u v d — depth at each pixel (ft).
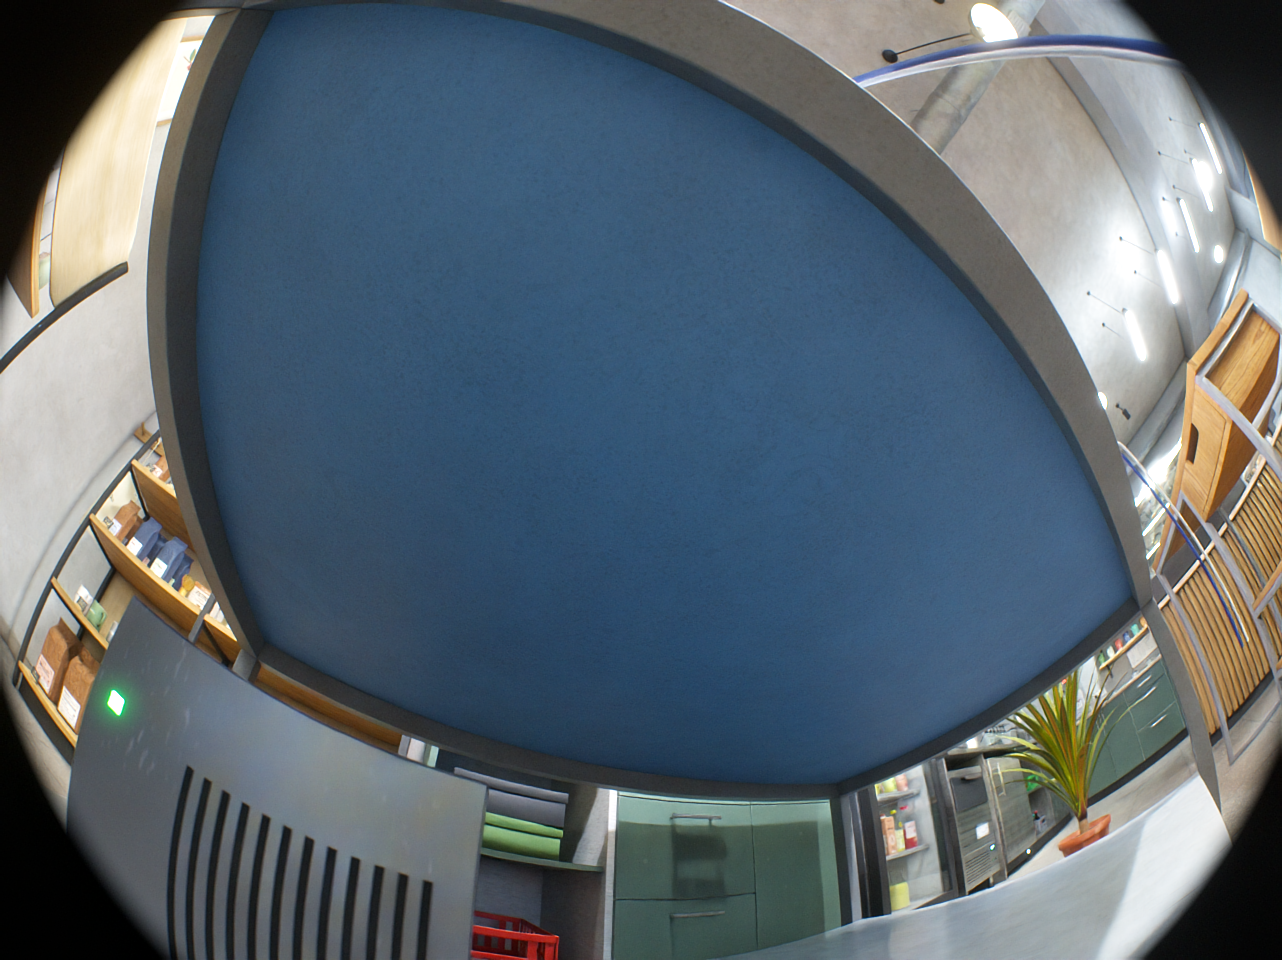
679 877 2.905
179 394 0.873
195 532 1.256
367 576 1.577
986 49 0.253
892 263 0.839
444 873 0.380
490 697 2.231
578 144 0.706
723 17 0.421
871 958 1.218
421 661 2.015
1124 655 7.744
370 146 0.643
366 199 0.728
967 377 1.006
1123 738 5.640
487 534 1.395
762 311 0.942
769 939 2.571
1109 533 1.428
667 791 3.082
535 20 0.473
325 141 0.603
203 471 1.171
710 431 1.147
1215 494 1.382
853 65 4.897
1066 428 0.965
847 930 2.210
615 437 1.162
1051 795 5.638
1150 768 4.008
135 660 0.264
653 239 0.844
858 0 3.758
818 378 1.042
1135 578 1.471
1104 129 3.493
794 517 1.333
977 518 1.341
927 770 5.013
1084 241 6.060
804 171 0.728
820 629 1.735
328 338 0.947
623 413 1.117
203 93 0.271
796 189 0.757
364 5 0.362
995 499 1.283
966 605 1.692
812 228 0.810
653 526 1.359
